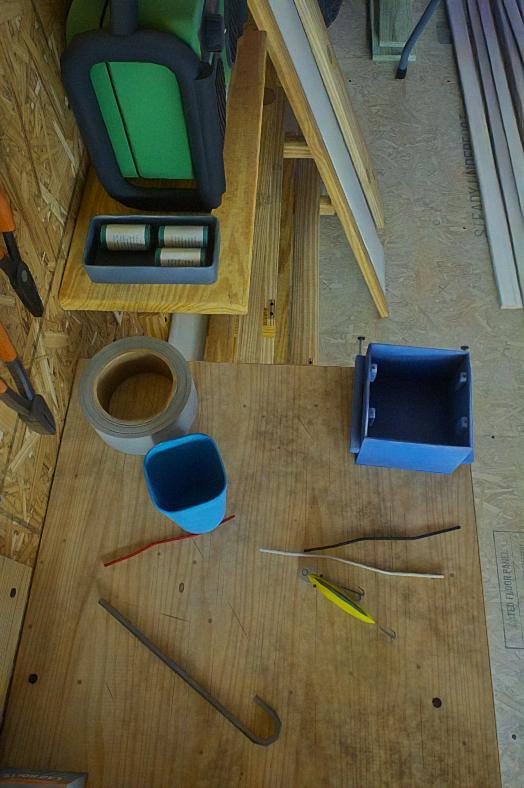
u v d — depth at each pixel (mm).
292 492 571
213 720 491
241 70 712
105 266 556
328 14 1880
